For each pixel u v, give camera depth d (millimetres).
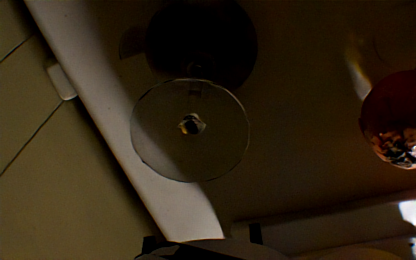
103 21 514
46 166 636
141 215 774
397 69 484
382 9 463
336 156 532
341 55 488
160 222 606
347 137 521
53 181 638
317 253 558
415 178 526
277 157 544
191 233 603
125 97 545
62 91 579
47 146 648
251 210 576
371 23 470
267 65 505
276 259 207
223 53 458
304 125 524
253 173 556
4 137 590
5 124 597
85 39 526
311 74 501
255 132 536
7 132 596
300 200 560
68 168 669
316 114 517
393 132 436
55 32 528
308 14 477
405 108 430
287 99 515
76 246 637
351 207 538
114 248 698
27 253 567
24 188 593
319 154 534
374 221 535
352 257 536
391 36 472
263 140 538
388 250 541
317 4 472
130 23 511
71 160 679
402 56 478
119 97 546
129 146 569
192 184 575
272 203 568
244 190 567
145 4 500
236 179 563
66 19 520
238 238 572
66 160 670
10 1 664
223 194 573
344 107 509
